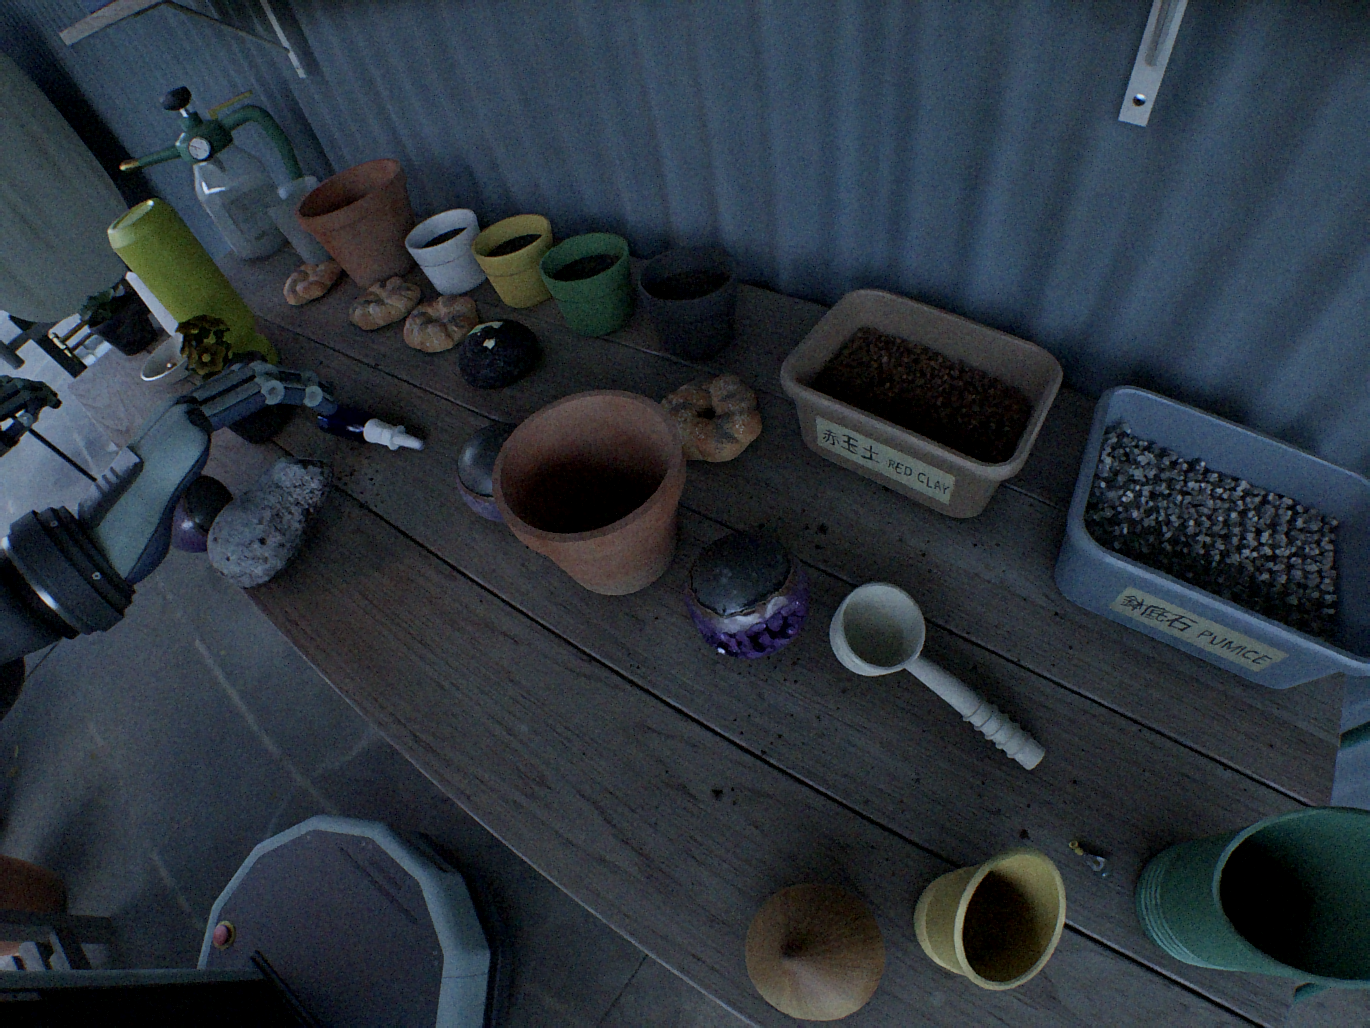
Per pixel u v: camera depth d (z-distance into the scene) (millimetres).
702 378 533
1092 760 342
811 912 286
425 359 657
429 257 661
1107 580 346
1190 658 361
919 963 302
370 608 489
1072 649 381
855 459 458
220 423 265
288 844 934
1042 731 358
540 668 438
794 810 361
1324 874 220
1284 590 334
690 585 386
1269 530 344
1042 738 355
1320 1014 725
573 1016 944
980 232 453
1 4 1111
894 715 381
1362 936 191
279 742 1310
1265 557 347
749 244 620
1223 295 367
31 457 2245
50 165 1242
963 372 460
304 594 508
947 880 276
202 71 877
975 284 493
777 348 575
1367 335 327
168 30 834
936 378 455
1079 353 492
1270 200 306
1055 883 235
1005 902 295
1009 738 343
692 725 400
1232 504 363
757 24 417
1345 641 296
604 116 566
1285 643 281
